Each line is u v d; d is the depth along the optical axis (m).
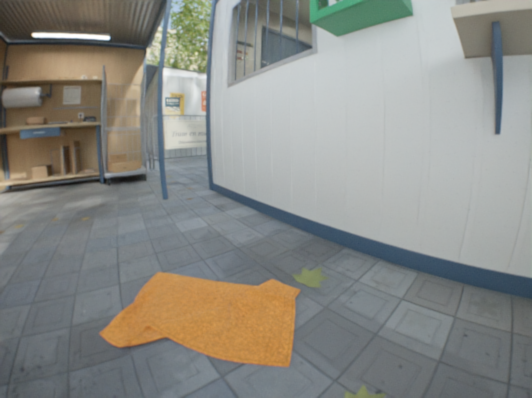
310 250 1.063
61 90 2.160
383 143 0.906
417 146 0.806
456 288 0.658
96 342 0.350
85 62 2.380
